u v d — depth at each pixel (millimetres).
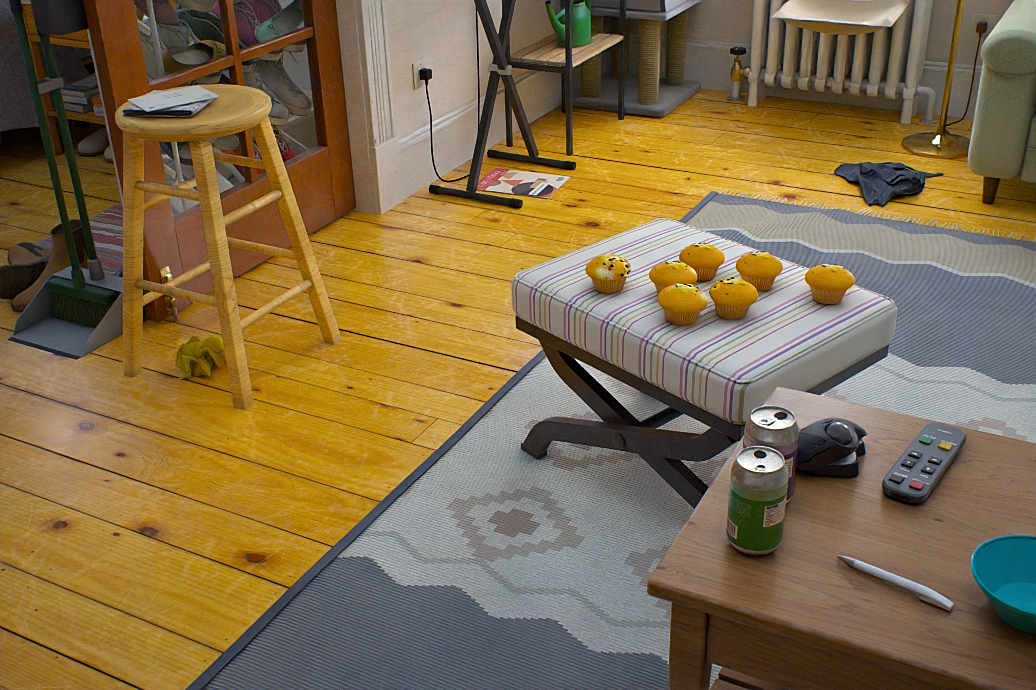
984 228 3344
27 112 4050
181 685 1833
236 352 2533
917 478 1475
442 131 3812
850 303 2034
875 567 1334
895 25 4087
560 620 1933
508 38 3937
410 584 2025
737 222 3429
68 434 2503
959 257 3167
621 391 2588
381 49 3413
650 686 1796
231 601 2007
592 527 2155
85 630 1952
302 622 1947
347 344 2832
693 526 1430
